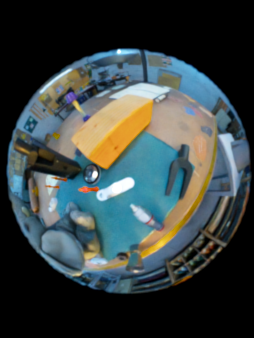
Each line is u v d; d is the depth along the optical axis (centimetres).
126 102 13.1
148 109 14.8
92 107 28.9
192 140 18.3
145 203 16.9
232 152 12.7
